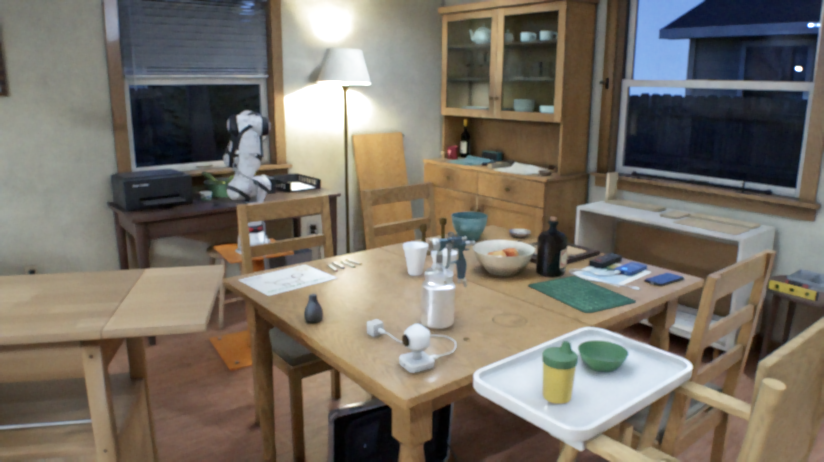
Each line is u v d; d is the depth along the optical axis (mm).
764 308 3268
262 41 4057
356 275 2185
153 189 3404
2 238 3288
